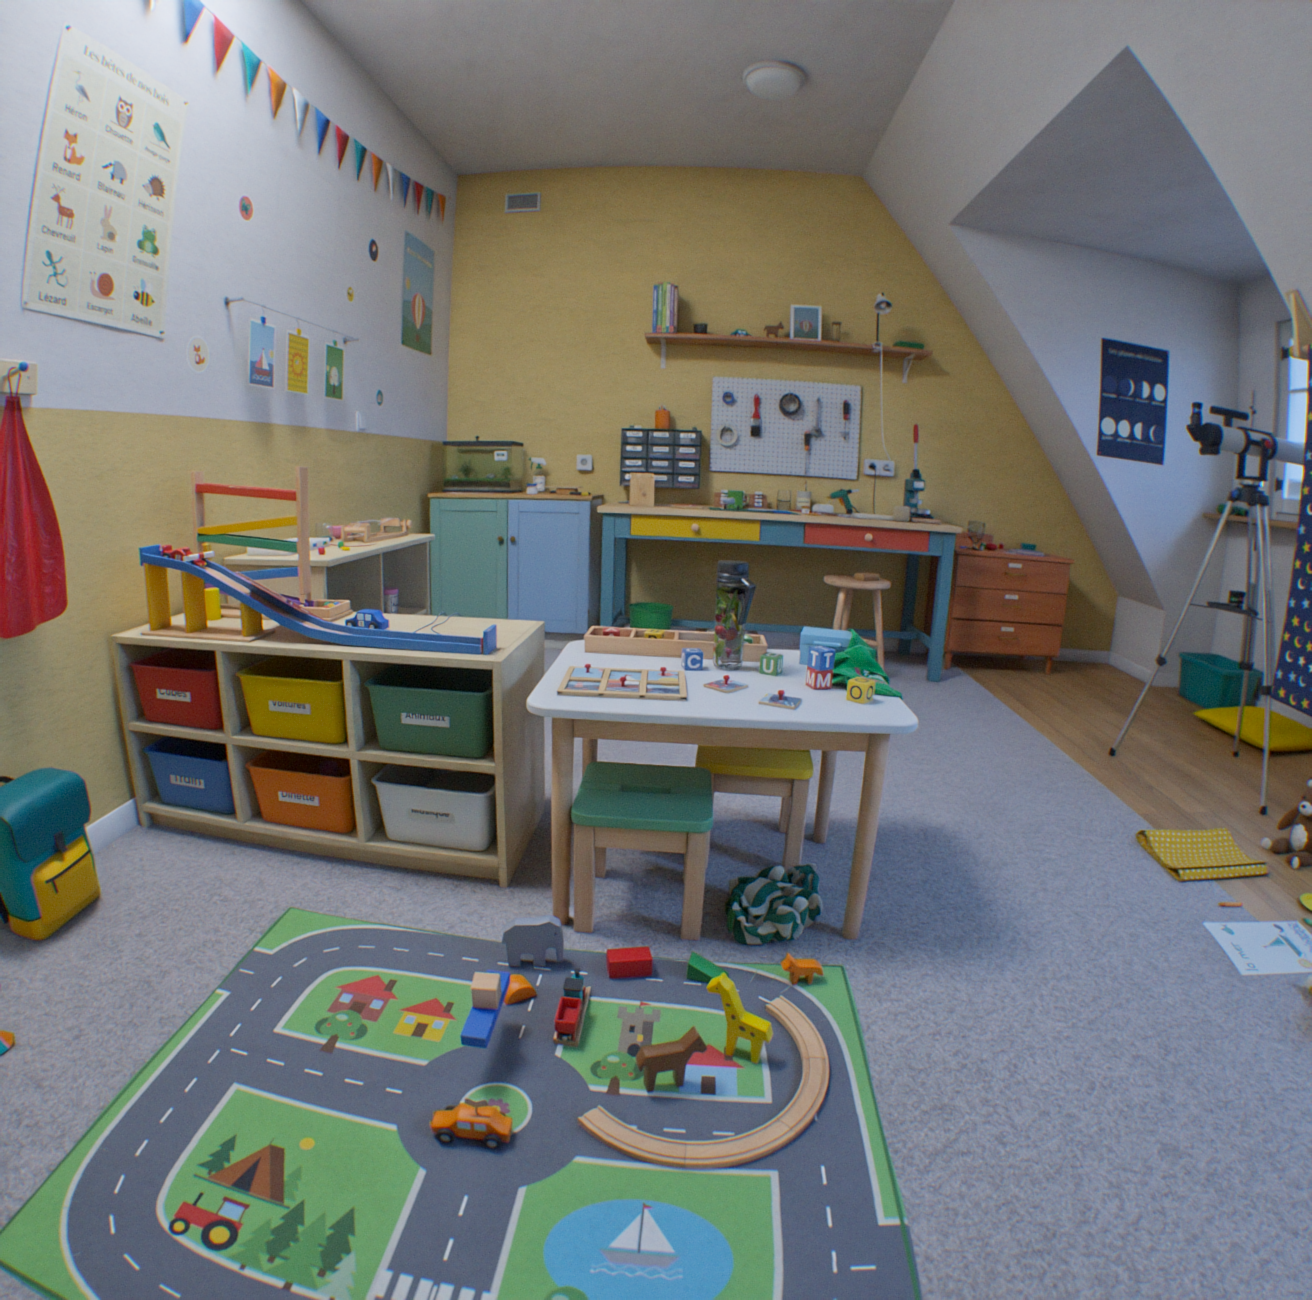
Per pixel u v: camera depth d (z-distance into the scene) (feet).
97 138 3.988
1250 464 9.500
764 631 13.108
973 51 6.240
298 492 5.616
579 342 12.309
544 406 12.620
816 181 11.234
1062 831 5.911
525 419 12.704
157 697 5.129
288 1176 2.490
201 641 4.924
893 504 12.374
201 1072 2.978
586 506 11.574
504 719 4.845
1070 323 9.840
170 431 5.633
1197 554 10.361
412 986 3.895
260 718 5.072
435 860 5.198
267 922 4.364
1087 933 4.366
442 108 9.175
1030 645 11.306
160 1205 2.175
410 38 7.172
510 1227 2.404
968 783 7.042
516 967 4.154
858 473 12.324
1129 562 11.043
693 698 4.416
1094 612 12.358
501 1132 2.817
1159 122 5.395
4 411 3.657
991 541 11.740
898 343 11.260
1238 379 9.601
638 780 4.891
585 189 11.667
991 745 8.136
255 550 6.706
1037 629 11.235
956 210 9.227
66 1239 1.862
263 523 5.706
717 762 5.242
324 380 8.311
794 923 4.410
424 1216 2.409
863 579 10.648
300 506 5.642
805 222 11.432
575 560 11.803
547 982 4.032
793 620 13.011
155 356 5.279
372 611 5.408
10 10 2.793
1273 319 8.484
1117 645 12.218
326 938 4.253
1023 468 11.958
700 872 4.409
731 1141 2.868
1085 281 9.647
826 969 4.179
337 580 7.994
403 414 10.860
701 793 4.710
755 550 12.812
